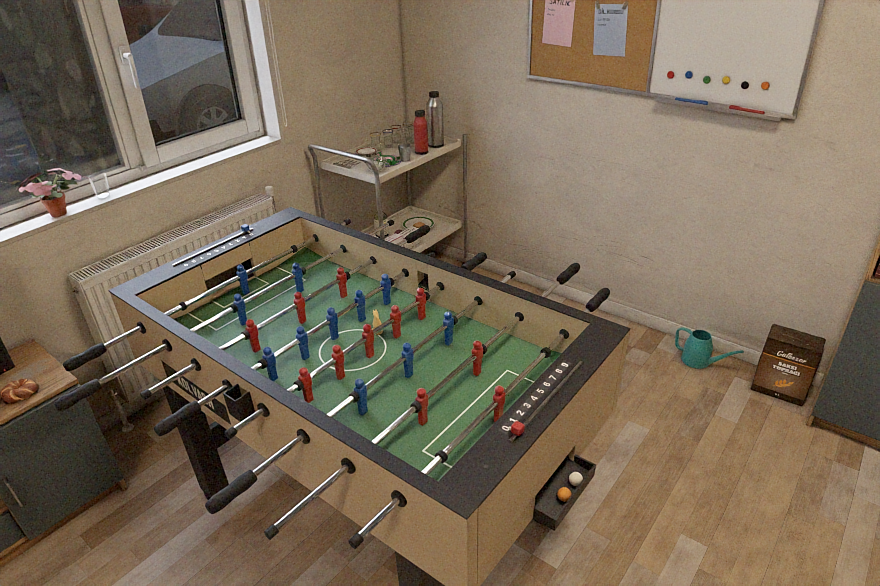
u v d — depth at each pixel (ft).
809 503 7.002
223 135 8.889
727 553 6.507
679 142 8.486
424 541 4.209
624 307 10.281
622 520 6.942
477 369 5.514
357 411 5.247
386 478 4.135
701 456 7.707
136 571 6.529
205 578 6.455
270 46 8.663
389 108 11.058
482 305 6.194
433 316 6.439
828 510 6.901
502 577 6.393
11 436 6.080
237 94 8.958
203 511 7.216
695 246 9.029
